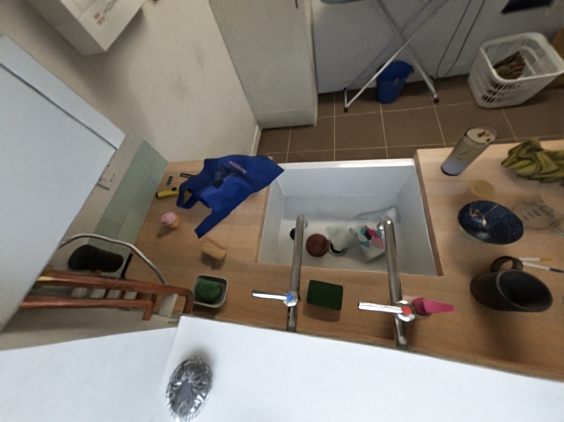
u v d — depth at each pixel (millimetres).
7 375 188
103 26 635
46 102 264
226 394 320
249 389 316
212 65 1352
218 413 312
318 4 1670
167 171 968
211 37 1340
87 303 313
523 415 252
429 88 2019
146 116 877
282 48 1492
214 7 1327
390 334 522
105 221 719
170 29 1008
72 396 233
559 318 477
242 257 699
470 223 582
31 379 202
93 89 689
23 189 245
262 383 316
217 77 1412
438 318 516
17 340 218
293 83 1717
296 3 1240
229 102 1581
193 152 1179
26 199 248
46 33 588
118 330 301
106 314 439
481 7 1591
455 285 539
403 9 1649
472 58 1897
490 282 463
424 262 660
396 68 1954
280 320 589
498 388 265
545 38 1741
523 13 1622
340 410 285
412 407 272
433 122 1835
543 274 515
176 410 295
